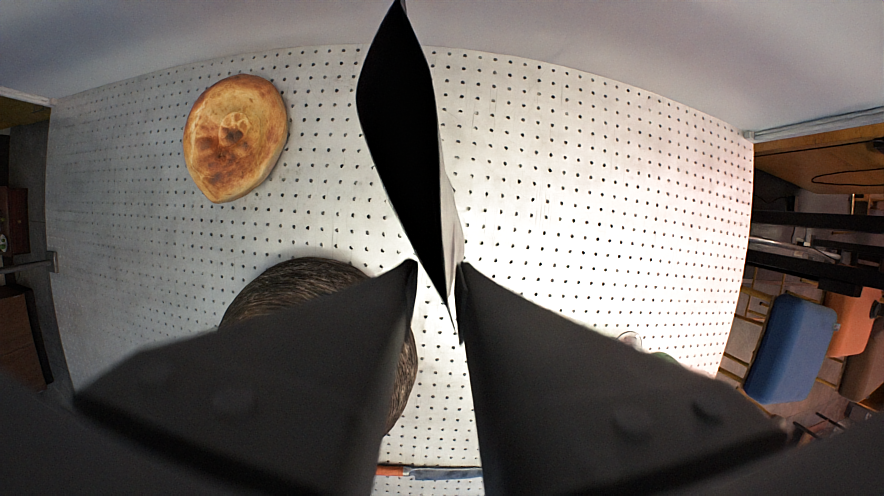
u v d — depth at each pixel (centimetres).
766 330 67.5
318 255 49.3
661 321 51.2
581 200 48.2
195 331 51.3
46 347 137.6
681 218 48.6
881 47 11.8
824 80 20.4
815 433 137.0
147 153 46.5
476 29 38.3
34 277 129.4
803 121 31.4
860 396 63.3
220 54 43.1
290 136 46.7
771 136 39.7
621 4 25.4
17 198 112.1
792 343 56.8
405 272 8.6
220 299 50.4
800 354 56.6
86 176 46.6
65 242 48.7
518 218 48.6
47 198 47.0
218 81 41.6
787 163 87.6
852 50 14.2
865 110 20.4
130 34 29.2
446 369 52.0
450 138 47.0
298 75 45.3
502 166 47.6
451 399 52.8
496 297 6.7
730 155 46.7
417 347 51.4
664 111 45.9
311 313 5.1
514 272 49.8
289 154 47.1
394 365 5.5
